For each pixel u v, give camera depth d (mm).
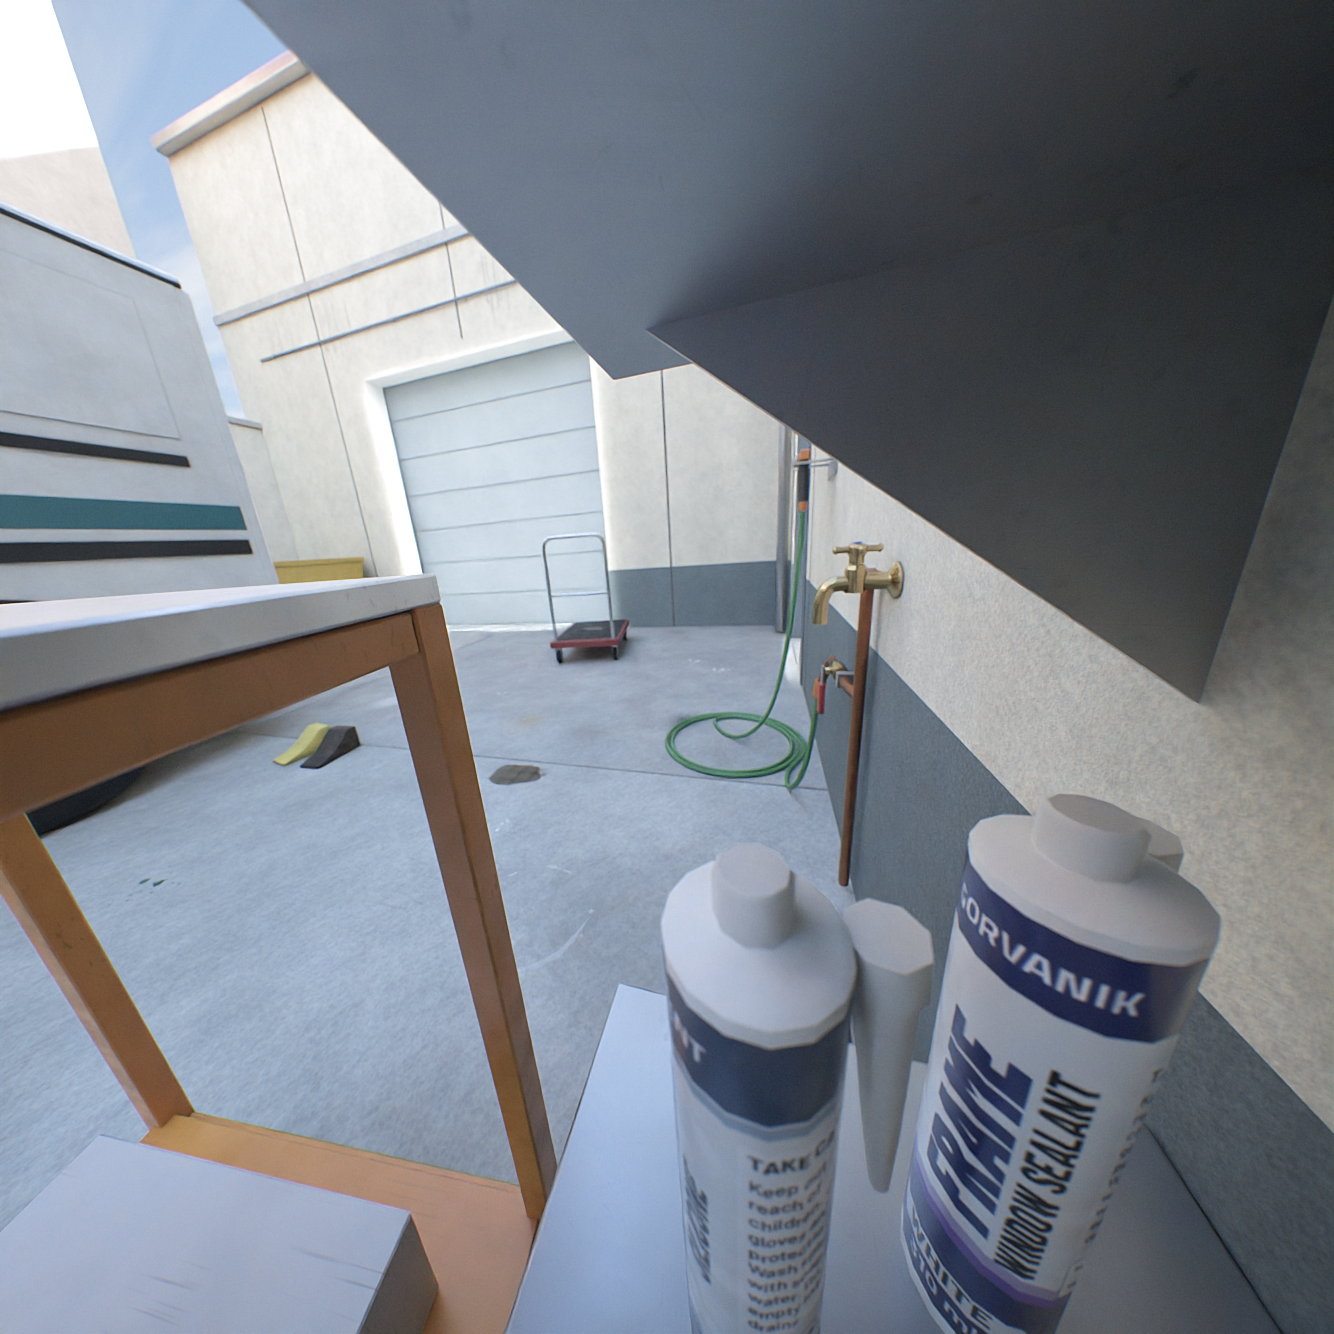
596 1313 174
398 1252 284
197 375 1660
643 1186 207
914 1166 171
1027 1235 131
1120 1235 182
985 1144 133
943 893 461
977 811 391
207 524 1694
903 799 594
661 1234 192
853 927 106
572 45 91
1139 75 107
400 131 107
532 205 133
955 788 436
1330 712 149
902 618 607
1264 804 169
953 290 177
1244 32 99
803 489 1223
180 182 3981
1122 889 105
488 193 127
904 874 586
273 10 82
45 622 95
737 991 91
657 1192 205
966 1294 151
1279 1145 162
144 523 1522
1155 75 108
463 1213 360
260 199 3794
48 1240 297
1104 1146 115
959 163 130
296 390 4270
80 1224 303
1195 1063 194
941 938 465
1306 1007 155
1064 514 187
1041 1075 116
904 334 186
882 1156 121
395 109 101
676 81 100
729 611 3615
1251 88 113
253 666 133
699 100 105
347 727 1778
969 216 153
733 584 3539
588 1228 196
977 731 393
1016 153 128
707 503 3414
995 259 171
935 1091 153
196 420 1658
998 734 358
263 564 1887
